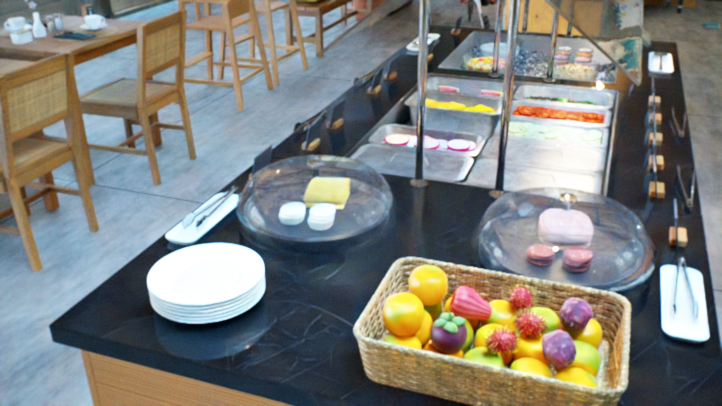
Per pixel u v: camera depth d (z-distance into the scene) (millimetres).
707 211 3497
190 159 4152
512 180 1803
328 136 2073
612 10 8013
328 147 1995
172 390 1249
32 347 2566
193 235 1528
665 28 7172
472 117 2297
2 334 2637
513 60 1546
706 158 4105
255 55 6311
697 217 1597
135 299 1317
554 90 2494
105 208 3582
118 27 3946
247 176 1819
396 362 1064
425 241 1506
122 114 3677
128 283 1367
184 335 1217
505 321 1160
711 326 1226
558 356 1021
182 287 1273
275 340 1202
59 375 2426
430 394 1075
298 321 1251
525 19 3216
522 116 2233
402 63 2793
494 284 1233
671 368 1127
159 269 1306
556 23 2461
